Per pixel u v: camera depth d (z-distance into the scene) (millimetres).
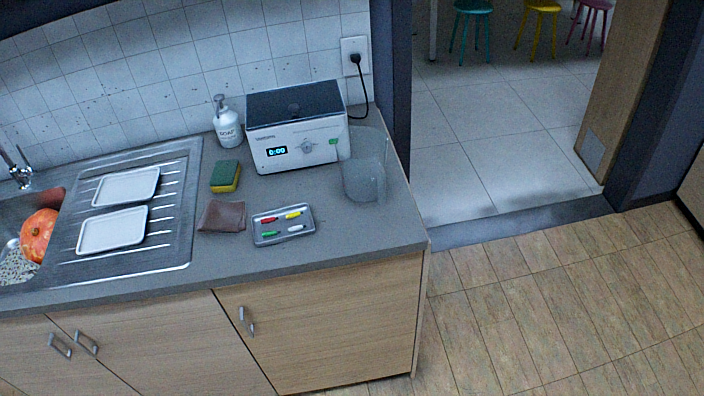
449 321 1783
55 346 998
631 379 1507
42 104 1088
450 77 3074
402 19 1167
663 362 1531
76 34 974
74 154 1239
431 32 3066
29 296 904
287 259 942
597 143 2190
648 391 1460
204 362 1232
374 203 1037
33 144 1173
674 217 2049
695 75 1490
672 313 1676
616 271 1865
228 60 1138
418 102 2872
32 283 927
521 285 1870
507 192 2260
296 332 1179
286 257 946
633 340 1621
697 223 1955
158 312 1001
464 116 2738
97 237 1020
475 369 1627
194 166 1176
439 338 1734
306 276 992
